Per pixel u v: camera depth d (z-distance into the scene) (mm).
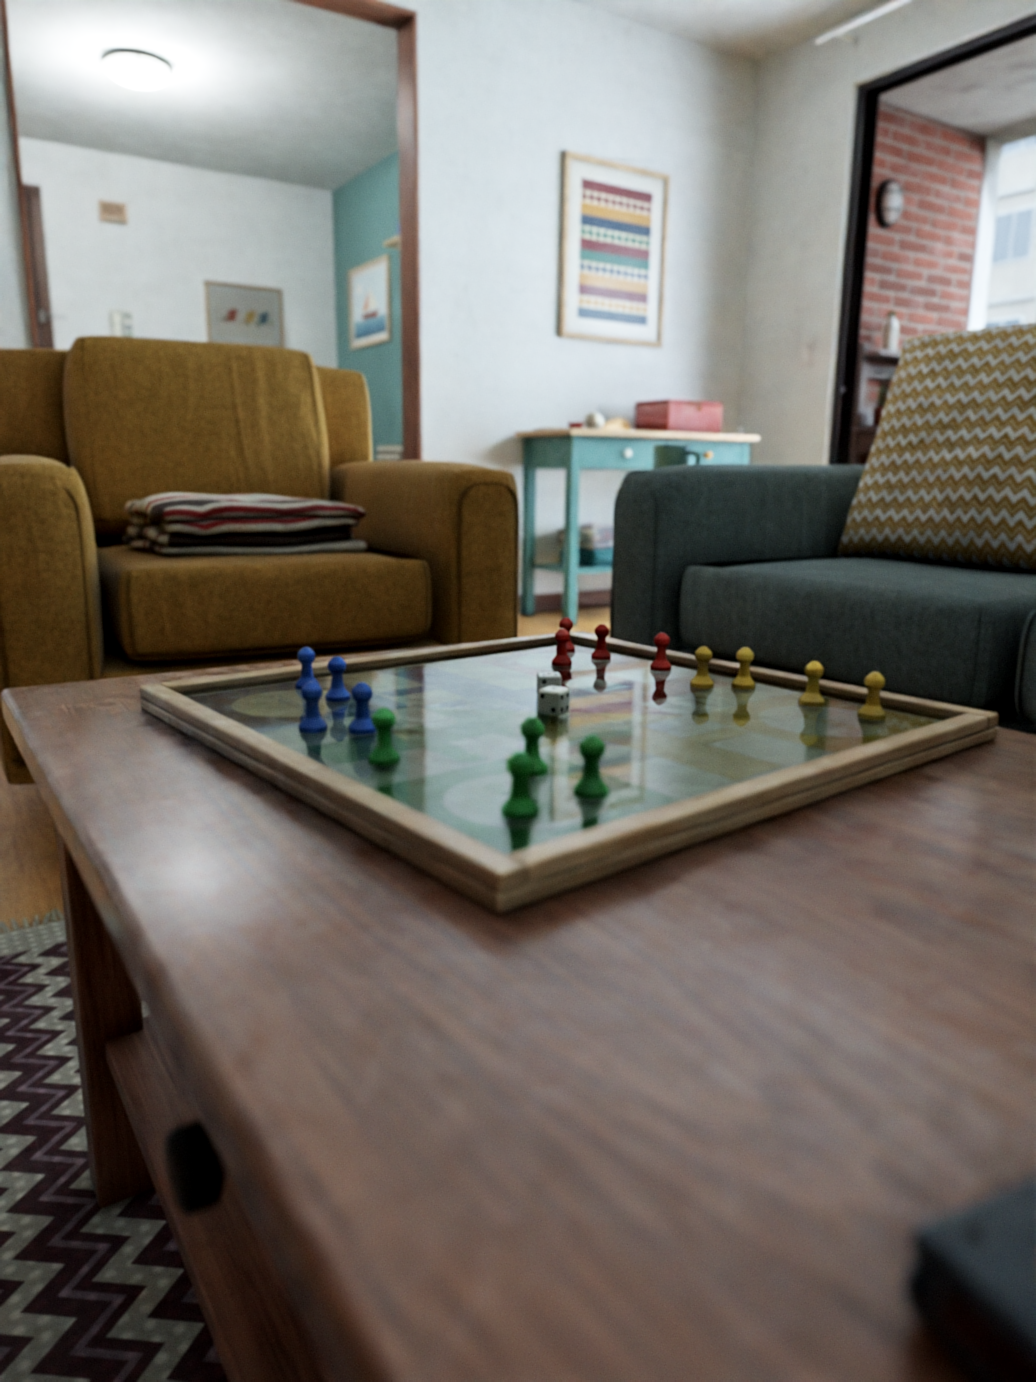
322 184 6085
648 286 4131
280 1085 252
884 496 1600
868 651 1216
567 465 3662
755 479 1631
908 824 448
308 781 461
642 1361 175
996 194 5273
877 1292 190
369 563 1528
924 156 4913
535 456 3849
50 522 1283
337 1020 283
